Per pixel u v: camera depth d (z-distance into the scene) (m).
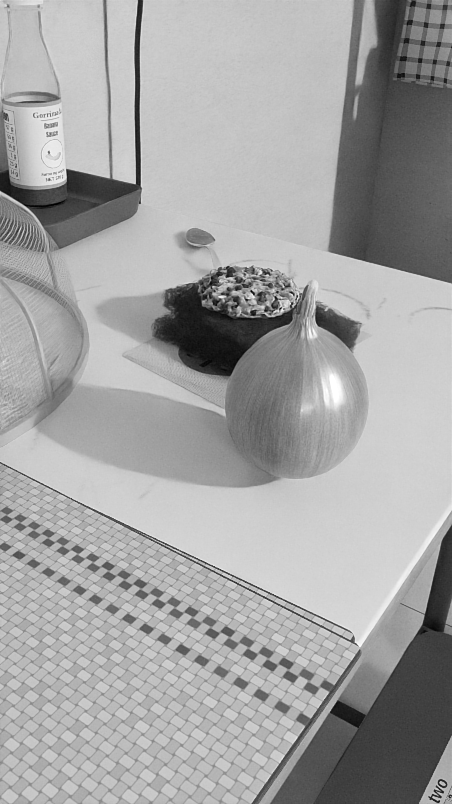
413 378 0.570
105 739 0.311
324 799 0.598
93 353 0.586
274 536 0.423
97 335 0.610
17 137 0.799
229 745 0.311
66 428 0.502
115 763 0.303
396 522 0.436
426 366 0.586
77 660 0.343
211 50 1.148
